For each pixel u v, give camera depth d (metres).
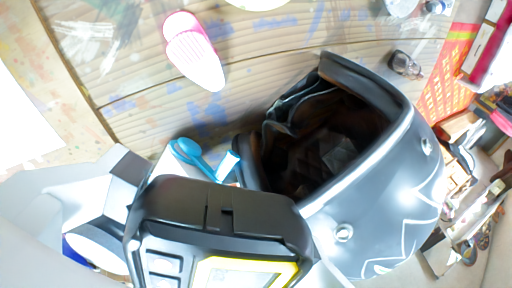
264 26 0.215
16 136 0.178
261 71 0.261
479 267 1.530
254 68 0.254
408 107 0.140
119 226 0.260
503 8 0.919
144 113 0.250
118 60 0.188
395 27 0.255
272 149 0.309
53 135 0.204
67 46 0.152
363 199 0.118
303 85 0.287
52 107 0.181
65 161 0.241
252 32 0.217
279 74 0.272
